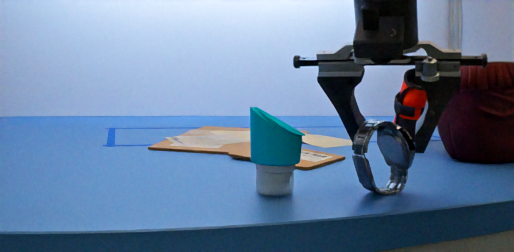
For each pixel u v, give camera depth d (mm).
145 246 338
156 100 1201
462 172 563
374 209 403
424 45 403
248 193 453
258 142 436
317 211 396
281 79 1284
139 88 1186
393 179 475
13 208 366
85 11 1129
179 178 508
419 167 595
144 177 507
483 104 593
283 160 432
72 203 393
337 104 450
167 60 1198
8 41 1085
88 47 1141
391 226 393
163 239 341
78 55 1137
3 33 1079
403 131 445
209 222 360
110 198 416
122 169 543
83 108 1154
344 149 736
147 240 338
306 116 1303
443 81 404
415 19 392
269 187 479
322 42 1305
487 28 1283
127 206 394
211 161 611
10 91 1099
